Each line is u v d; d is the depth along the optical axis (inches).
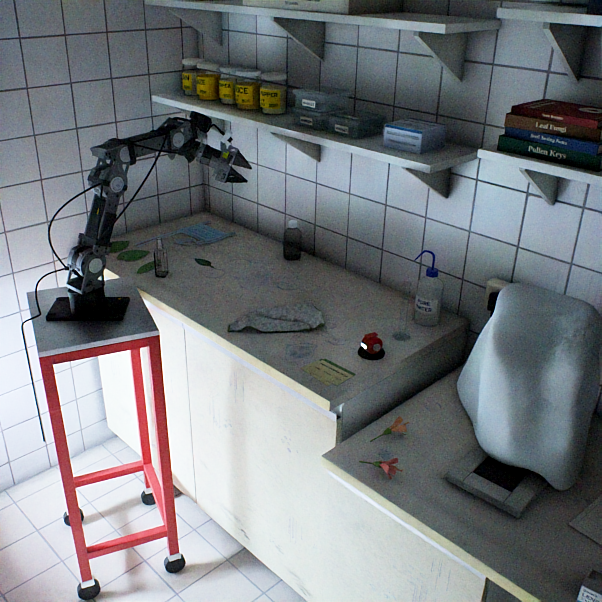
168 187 102.87
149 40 92.26
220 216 106.93
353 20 64.93
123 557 89.74
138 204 100.13
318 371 67.25
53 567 87.91
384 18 62.42
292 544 78.18
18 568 87.59
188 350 81.72
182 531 94.15
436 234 77.41
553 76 62.11
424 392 72.56
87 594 82.96
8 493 99.97
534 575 50.83
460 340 77.50
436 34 63.41
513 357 51.55
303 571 78.29
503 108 66.67
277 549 81.11
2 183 84.76
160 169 100.74
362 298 82.05
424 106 73.26
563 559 52.25
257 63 90.09
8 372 94.38
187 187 105.47
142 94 94.37
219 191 105.08
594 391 53.32
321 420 66.66
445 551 56.24
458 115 70.59
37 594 84.04
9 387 95.29
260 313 76.50
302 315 76.27
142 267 88.60
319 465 69.29
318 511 72.08
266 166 95.20
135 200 99.59
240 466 81.31
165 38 93.86
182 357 83.36
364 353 70.12
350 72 79.20
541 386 51.77
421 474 60.88
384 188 80.90
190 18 88.97
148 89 94.76
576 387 50.21
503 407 53.51
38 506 97.73
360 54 77.33
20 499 98.95
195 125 76.42
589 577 49.73
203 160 78.09
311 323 74.38
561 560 52.15
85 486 101.75
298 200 92.58
